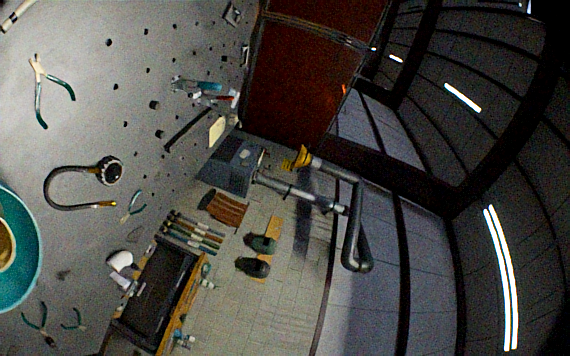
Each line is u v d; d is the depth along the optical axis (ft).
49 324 0.386
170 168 2.080
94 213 1.025
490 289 4.739
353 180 6.917
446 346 4.866
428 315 6.593
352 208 6.426
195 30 1.284
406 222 11.050
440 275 8.615
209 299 5.630
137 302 4.709
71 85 0.511
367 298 7.143
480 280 6.105
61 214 0.686
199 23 1.265
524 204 3.672
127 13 0.567
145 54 0.944
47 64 0.289
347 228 6.153
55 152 0.563
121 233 1.438
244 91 11.771
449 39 11.298
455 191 9.530
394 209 11.712
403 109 25.977
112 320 3.859
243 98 12.261
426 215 12.282
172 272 5.870
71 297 0.728
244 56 2.698
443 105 15.105
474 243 8.152
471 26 6.204
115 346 3.241
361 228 7.262
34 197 0.449
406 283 7.736
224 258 6.770
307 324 5.688
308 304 6.233
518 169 4.569
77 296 0.804
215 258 6.694
